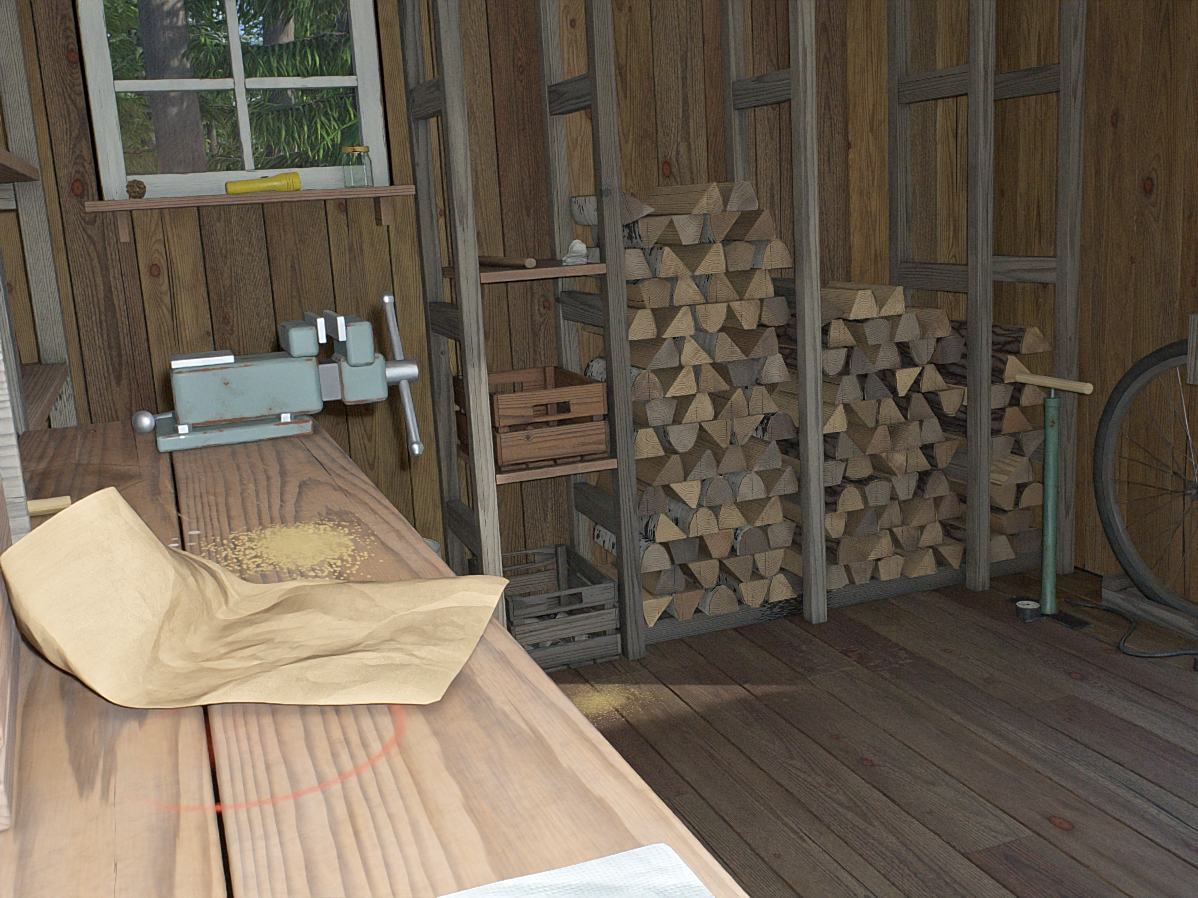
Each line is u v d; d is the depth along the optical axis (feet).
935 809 7.108
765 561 10.112
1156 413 10.096
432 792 1.470
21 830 1.439
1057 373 10.838
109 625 1.810
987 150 10.051
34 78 8.718
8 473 2.247
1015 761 7.635
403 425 10.119
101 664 1.773
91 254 9.048
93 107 8.897
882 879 6.424
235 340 9.522
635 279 9.553
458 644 1.937
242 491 3.171
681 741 8.188
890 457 10.374
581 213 9.886
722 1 10.351
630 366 9.705
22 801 1.512
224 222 9.344
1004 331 10.908
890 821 7.004
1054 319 11.098
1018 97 11.027
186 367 3.855
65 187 8.909
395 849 1.344
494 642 1.964
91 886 1.307
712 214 9.397
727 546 10.007
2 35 6.814
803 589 10.299
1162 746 7.719
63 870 1.343
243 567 2.474
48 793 1.530
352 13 9.430
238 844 1.374
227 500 3.079
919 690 8.785
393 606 2.123
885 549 10.517
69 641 1.783
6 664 1.716
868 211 11.358
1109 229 10.332
